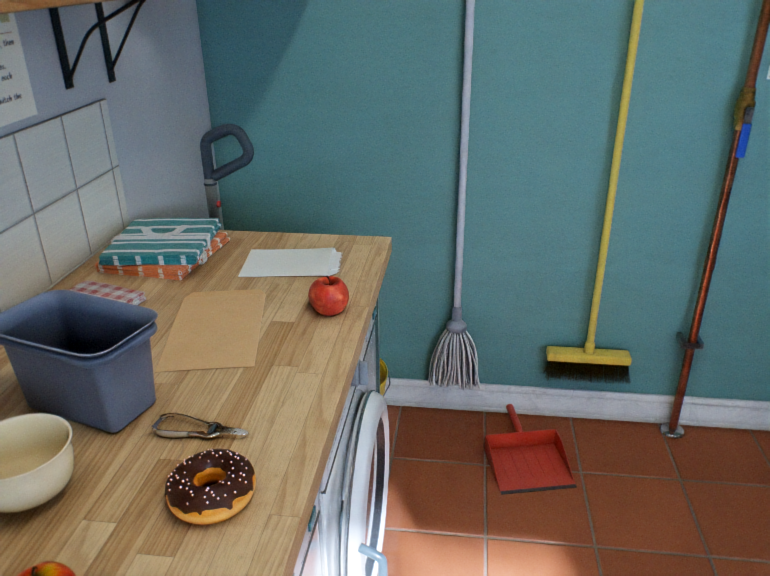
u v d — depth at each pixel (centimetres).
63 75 132.6
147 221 150.5
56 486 76.4
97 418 89.5
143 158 167.2
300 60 197.3
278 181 214.9
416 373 241.1
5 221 117.1
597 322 223.5
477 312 227.2
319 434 90.0
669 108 190.9
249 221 222.4
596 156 199.4
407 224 216.2
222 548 72.6
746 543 187.4
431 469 215.4
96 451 87.1
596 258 213.6
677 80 187.4
